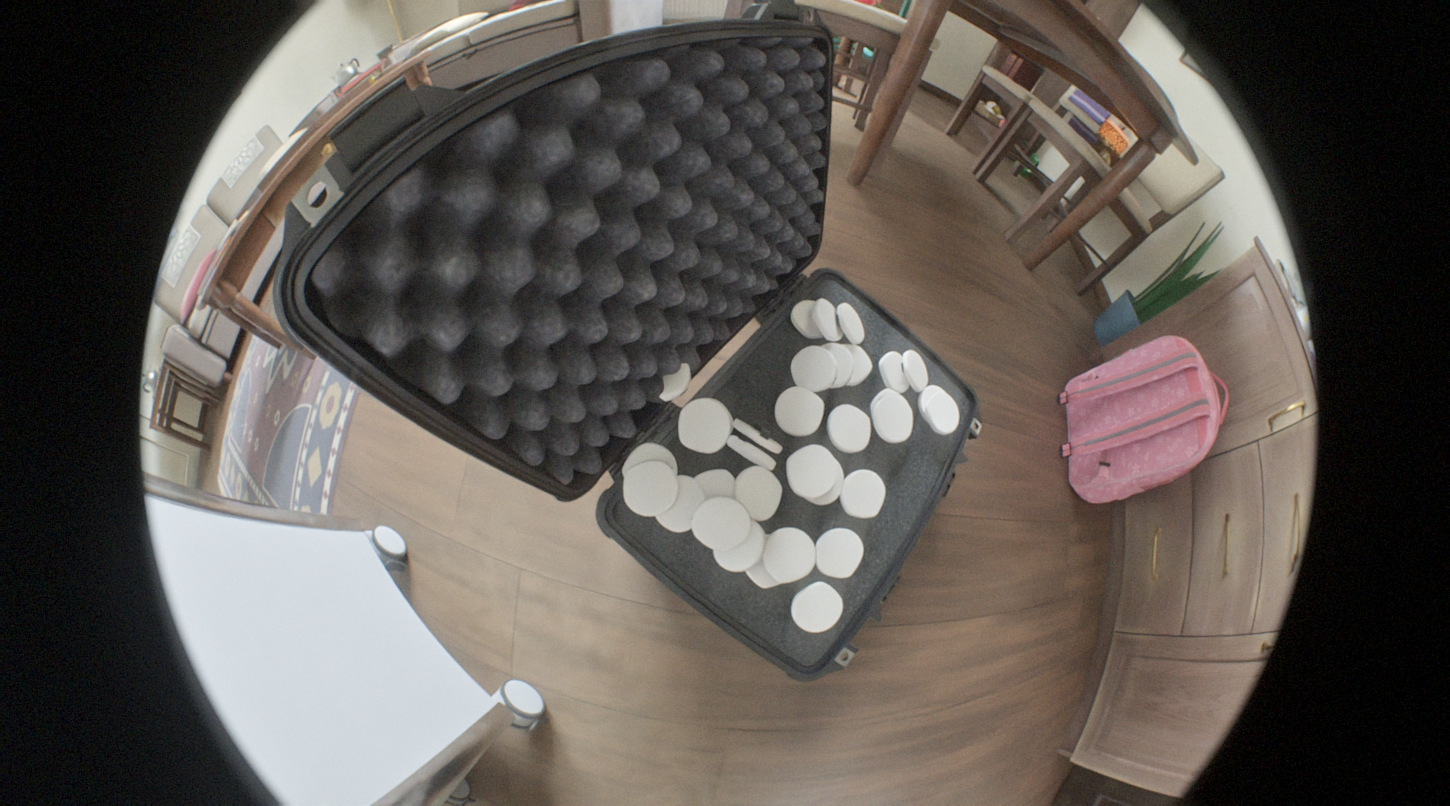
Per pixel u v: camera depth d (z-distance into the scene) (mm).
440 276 114
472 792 234
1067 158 417
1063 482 539
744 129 209
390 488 399
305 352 379
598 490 451
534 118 109
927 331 592
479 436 182
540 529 425
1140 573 351
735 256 333
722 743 356
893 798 317
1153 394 316
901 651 419
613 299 243
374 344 97
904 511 362
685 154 185
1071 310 741
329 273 58
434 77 668
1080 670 397
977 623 438
